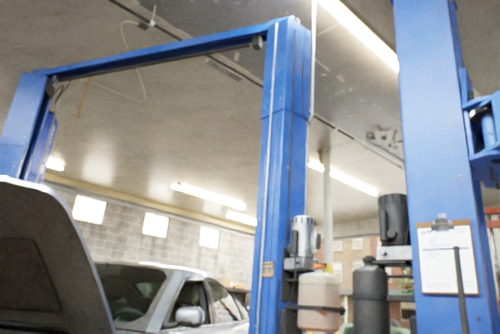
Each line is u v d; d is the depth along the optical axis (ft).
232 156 25.407
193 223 41.388
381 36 14.218
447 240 5.787
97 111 20.842
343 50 14.724
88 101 19.880
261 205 9.694
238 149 24.261
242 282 44.265
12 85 18.919
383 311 6.397
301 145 10.217
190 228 40.994
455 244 5.706
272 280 8.671
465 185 5.941
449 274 5.627
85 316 6.937
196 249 40.952
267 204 9.552
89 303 6.773
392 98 17.572
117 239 35.337
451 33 6.894
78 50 15.915
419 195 6.307
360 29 13.494
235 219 42.095
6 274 7.118
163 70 16.818
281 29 11.224
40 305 7.217
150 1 13.082
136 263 10.610
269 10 13.077
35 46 15.867
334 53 14.927
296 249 8.467
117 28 14.478
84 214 34.128
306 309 7.785
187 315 7.886
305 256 8.497
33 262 6.827
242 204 36.208
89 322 6.961
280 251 8.886
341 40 14.210
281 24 11.300
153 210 38.295
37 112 14.549
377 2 14.642
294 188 9.666
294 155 9.953
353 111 18.900
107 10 13.629
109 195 34.678
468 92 6.458
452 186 6.049
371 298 6.434
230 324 11.817
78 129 23.184
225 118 20.540
